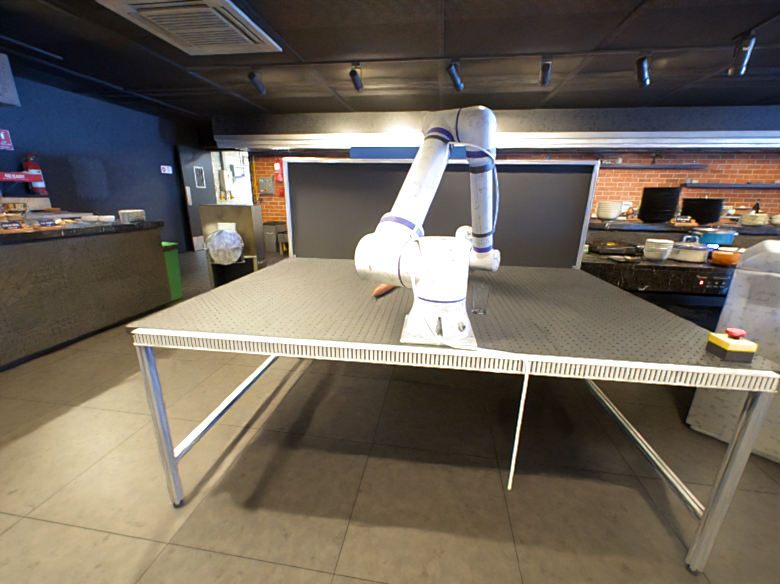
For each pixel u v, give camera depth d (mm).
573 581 1056
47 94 4359
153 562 1087
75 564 1077
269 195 7183
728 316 1573
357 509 1285
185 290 4146
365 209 2137
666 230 2654
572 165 1926
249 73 3758
